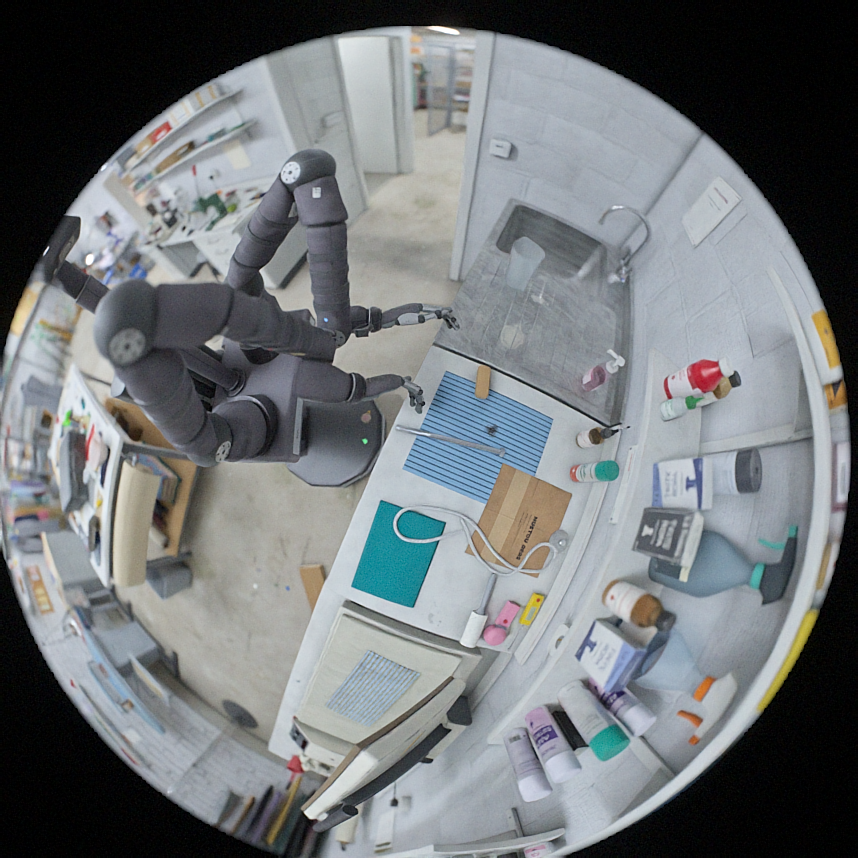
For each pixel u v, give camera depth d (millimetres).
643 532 308
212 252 1263
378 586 674
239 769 764
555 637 498
